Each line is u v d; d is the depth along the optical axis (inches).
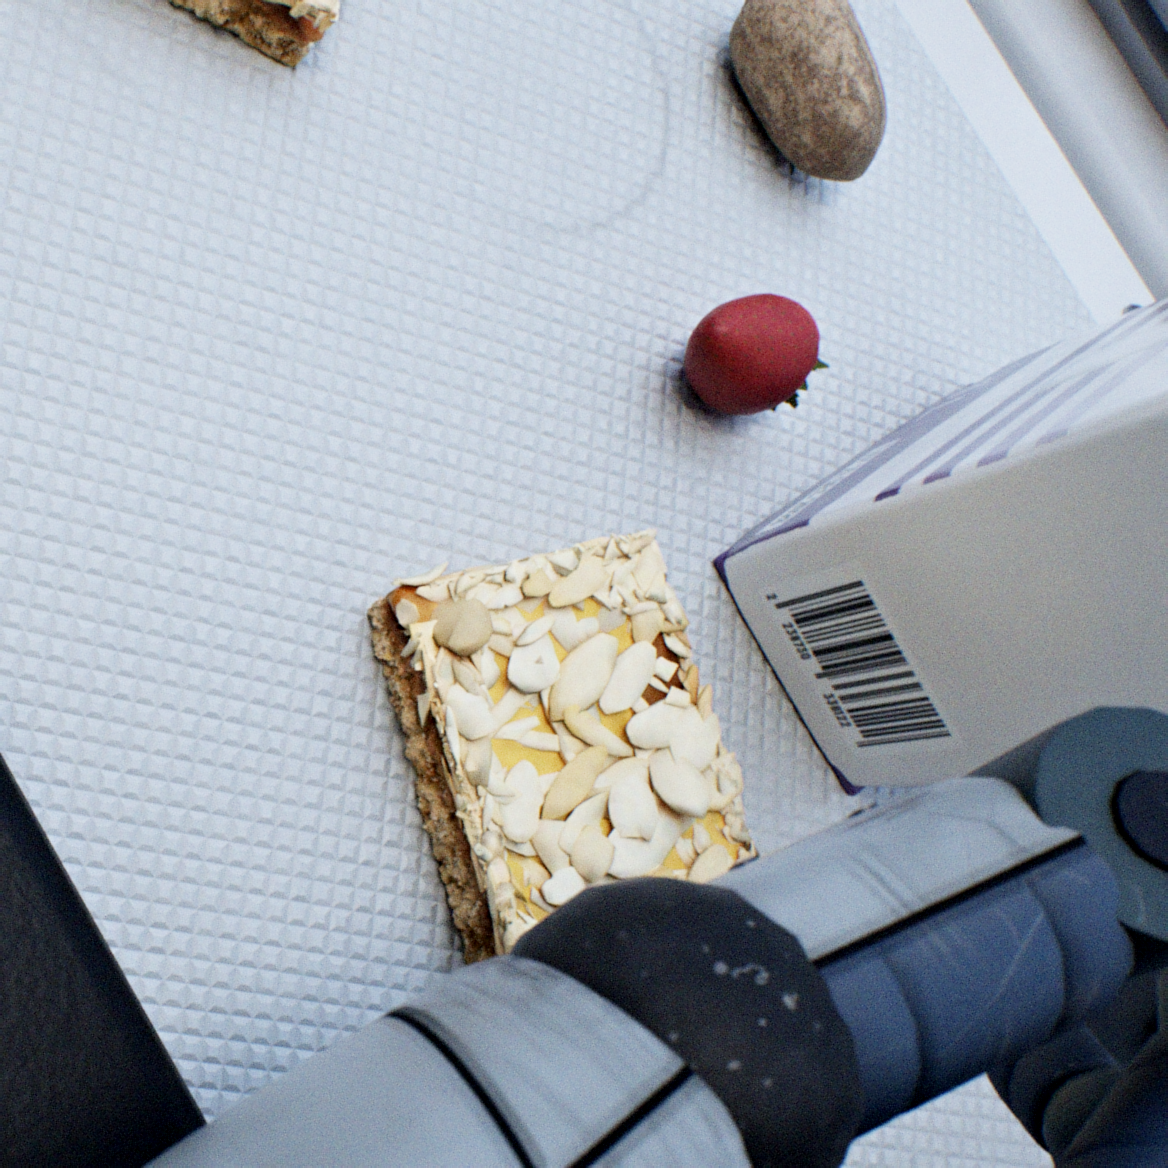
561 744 8.84
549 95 10.47
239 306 9.27
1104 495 7.46
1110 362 8.45
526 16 10.53
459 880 8.81
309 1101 2.87
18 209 8.85
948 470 8.29
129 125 9.22
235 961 8.49
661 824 8.96
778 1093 2.90
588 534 9.91
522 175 10.26
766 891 3.26
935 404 11.04
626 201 10.55
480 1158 2.62
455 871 8.81
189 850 8.51
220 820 8.61
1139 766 3.39
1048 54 13.45
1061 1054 5.32
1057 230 12.21
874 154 10.63
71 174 9.02
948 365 11.41
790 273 10.99
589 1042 2.86
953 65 12.12
